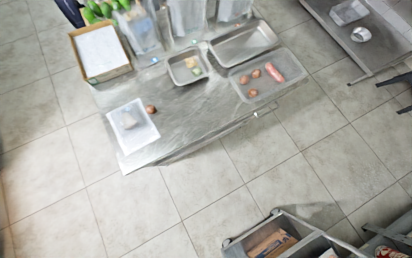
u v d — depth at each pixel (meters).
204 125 0.596
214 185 1.344
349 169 1.403
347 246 0.674
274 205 1.310
